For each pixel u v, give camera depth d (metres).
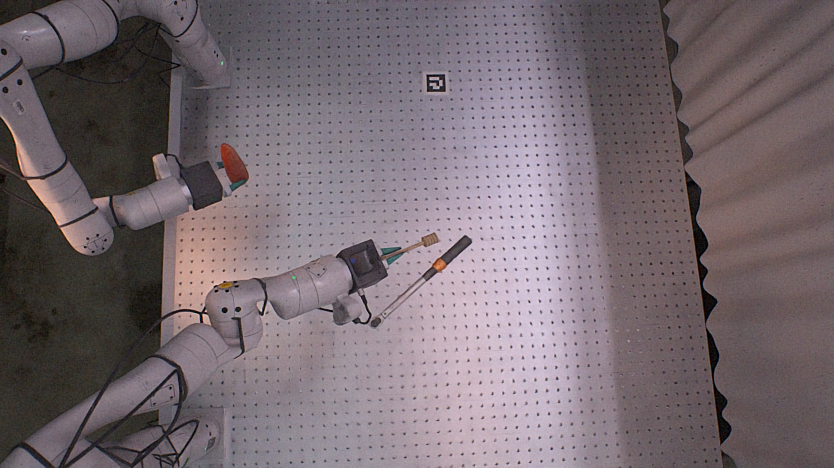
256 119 1.354
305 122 1.356
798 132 0.999
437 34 1.411
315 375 1.246
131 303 1.975
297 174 1.331
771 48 1.034
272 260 1.292
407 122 1.363
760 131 1.079
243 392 1.235
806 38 0.961
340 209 1.318
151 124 2.101
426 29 1.411
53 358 1.933
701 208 1.328
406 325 1.272
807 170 0.964
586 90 1.391
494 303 1.287
